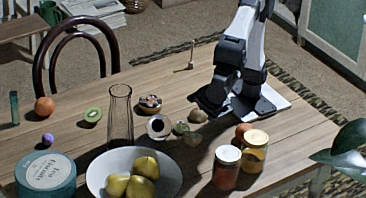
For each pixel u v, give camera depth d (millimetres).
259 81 2418
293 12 4351
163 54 4104
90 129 2365
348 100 3867
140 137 2348
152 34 4270
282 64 4099
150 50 4138
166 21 4392
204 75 2633
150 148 2190
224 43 2056
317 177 2444
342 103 3843
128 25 4335
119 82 2573
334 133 2413
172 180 2131
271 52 4188
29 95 3757
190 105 2492
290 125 2434
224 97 2038
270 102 2490
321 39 4045
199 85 2584
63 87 3825
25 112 2415
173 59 2702
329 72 4063
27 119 2387
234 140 2360
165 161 2169
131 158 2192
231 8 4555
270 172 2249
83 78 3897
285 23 4361
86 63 4007
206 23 4397
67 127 2367
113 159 2176
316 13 4022
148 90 2546
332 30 3957
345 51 3922
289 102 2534
